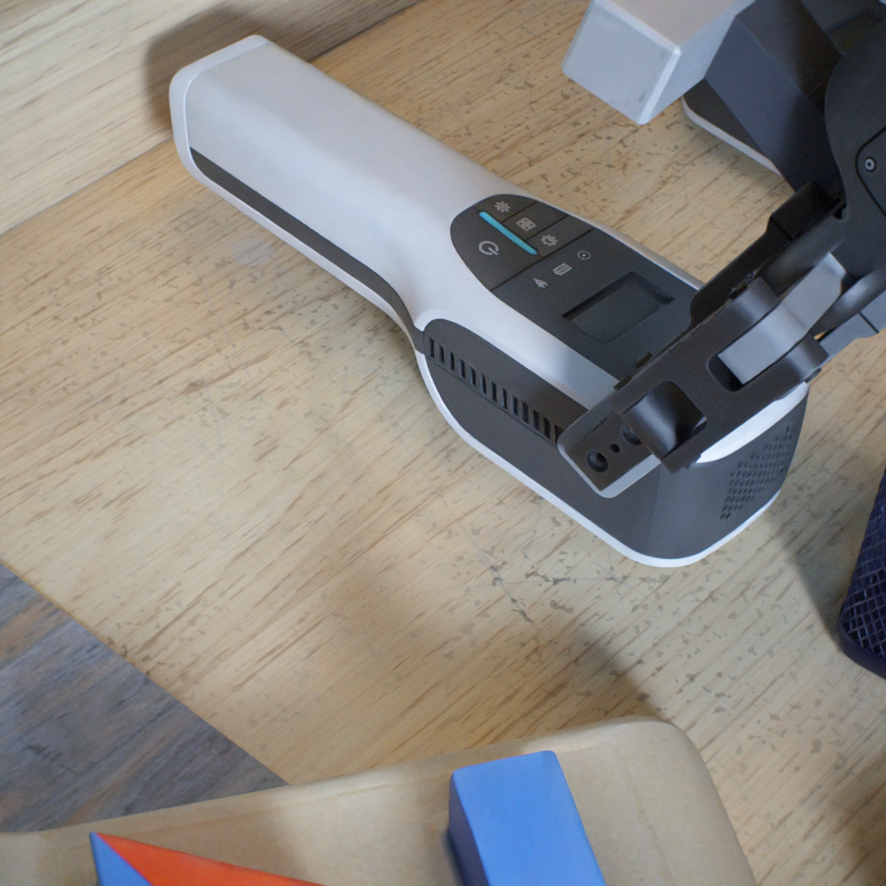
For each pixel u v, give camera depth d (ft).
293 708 1.834
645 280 1.998
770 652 1.923
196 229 2.292
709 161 2.460
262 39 2.234
